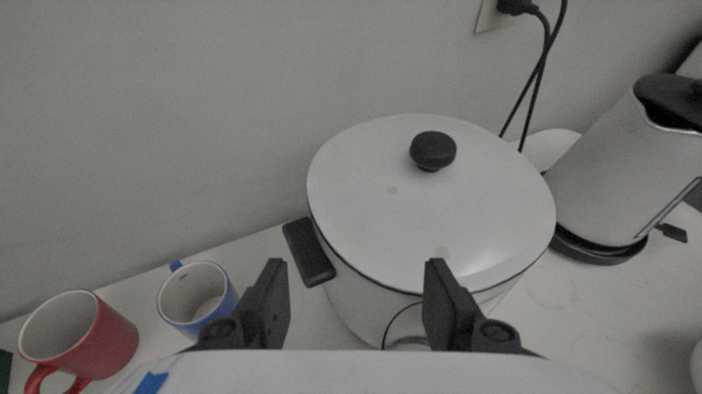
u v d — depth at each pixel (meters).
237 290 0.474
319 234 0.317
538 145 0.661
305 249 0.327
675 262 0.485
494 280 0.264
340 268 0.304
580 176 0.442
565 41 0.540
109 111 0.331
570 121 0.737
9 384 0.401
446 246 0.273
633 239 0.453
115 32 0.288
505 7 0.416
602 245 0.465
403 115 0.409
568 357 0.405
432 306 0.123
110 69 0.306
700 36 0.710
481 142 0.355
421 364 0.062
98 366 0.373
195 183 0.436
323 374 0.060
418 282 0.263
